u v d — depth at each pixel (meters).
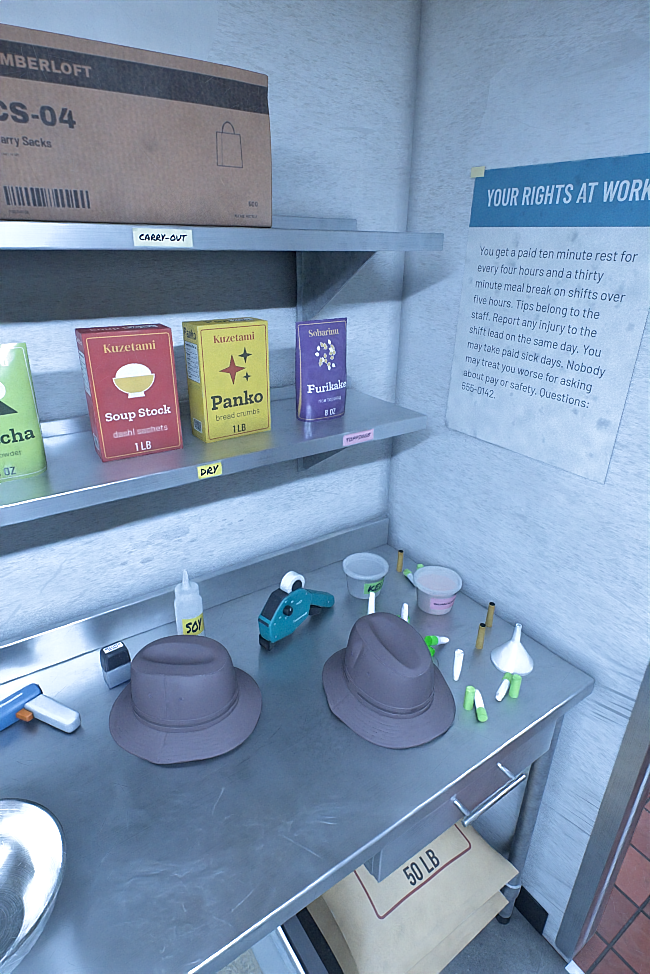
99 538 1.153
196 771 0.935
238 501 1.323
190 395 0.998
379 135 1.198
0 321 0.918
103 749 0.973
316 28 1.044
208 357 0.937
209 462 0.912
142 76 0.685
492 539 1.319
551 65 0.956
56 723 1.000
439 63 1.144
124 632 1.235
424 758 0.964
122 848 0.815
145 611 1.248
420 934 1.152
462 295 1.229
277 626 1.198
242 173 0.791
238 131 0.768
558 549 1.169
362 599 1.394
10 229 0.649
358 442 1.088
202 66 0.715
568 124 0.955
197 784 0.913
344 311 1.307
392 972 1.097
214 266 1.092
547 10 0.941
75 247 0.694
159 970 0.679
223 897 0.755
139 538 1.206
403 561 1.563
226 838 0.830
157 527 1.222
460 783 0.934
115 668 1.096
